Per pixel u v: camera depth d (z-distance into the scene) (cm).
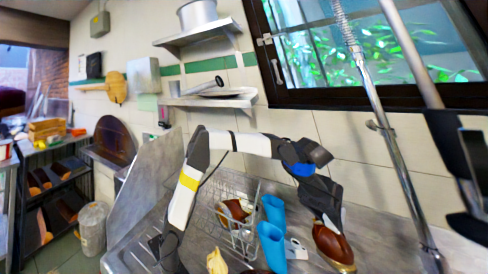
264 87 77.7
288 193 62.6
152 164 76.3
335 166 55.5
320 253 44.7
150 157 76.3
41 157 192.5
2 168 120.5
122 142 136.7
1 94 353.3
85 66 219.6
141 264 48.1
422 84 27.5
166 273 44.0
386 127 44.0
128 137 131.7
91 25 196.4
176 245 44.3
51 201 179.9
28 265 119.0
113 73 154.0
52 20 260.9
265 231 48.4
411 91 48.7
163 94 117.5
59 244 135.1
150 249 51.6
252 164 74.0
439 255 35.9
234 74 84.3
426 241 37.6
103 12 179.3
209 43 96.7
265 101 73.2
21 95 411.1
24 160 133.3
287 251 47.3
